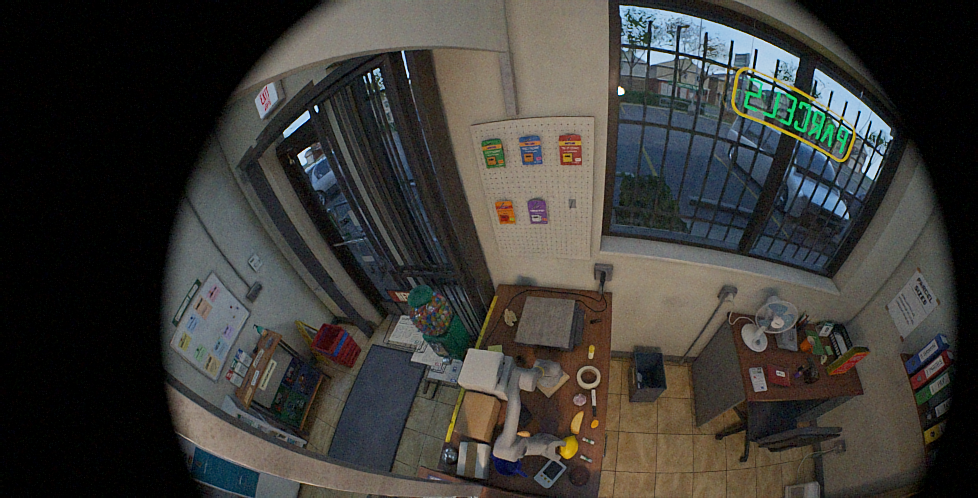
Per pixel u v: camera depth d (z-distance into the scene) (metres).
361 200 0.961
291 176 1.023
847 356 0.930
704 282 1.320
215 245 0.737
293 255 1.685
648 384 1.977
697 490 1.436
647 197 1.990
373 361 2.203
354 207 0.992
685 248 1.270
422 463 1.643
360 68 0.426
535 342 1.263
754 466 1.454
